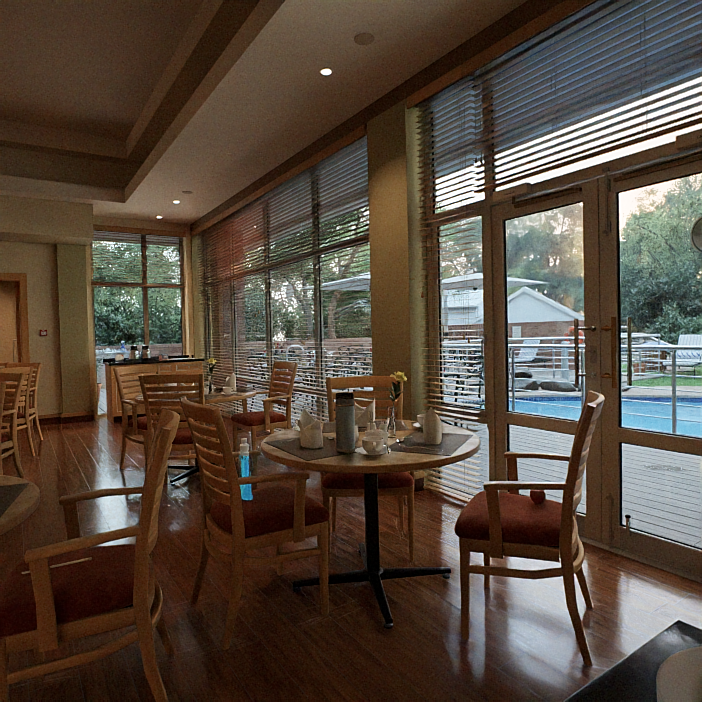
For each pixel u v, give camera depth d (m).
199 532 3.178
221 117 4.381
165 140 5.140
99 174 7.163
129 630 2.118
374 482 2.434
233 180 6.172
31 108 6.045
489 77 3.299
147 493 1.517
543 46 2.947
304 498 2.116
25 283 7.222
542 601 2.272
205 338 8.628
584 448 1.872
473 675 1.793
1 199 6.486
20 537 3.147
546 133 2.939
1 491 1.697
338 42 3.289
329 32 3.177
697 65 2.273
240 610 2.260
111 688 1.763
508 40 3.013
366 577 2.445
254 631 2.095
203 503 2.332
